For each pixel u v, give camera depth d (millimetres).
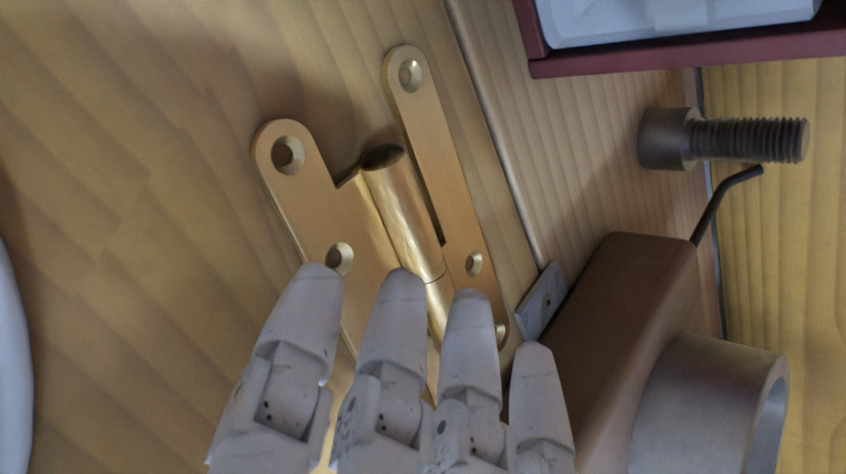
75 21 91
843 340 359
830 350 370
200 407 116
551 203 209
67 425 98
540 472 106
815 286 345
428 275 147
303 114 125
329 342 97
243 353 122
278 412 83
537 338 209
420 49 149
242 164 116
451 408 107
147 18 99
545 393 124
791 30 132
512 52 178
